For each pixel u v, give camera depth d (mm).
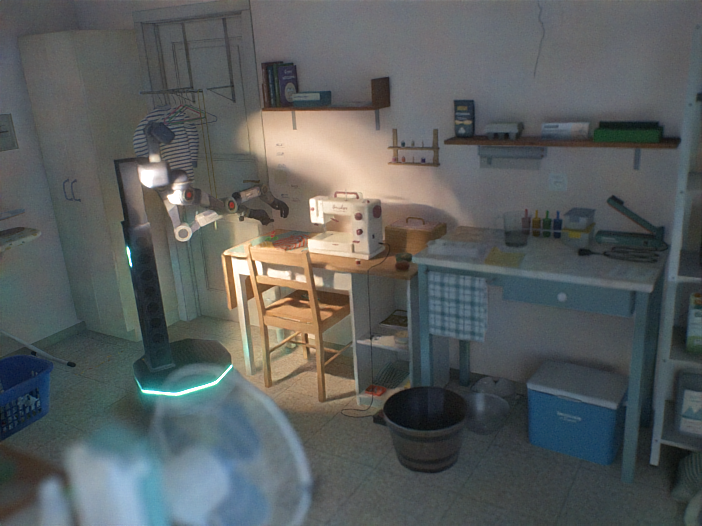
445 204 3321
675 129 2671
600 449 2798
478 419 3202
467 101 3011
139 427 3357
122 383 3830
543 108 2921
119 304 4255
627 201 2855
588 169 2900
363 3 3220
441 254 2873
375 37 3242
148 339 3345
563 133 2818
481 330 2779
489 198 3187
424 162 3270
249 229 4243
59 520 924
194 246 4560
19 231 3878
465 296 2767
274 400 3528
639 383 2542
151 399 3374
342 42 3346
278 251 3276
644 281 2417
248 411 3437
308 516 2632
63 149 4066
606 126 2715
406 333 3240
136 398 3648
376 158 3450
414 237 3244
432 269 2883
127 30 4034
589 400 2752
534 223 3106
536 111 2941
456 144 3010
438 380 3472
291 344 4124
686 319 2877
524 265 2672
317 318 3329
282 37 3527
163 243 4485
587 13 2711
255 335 4360
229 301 3671
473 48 3003
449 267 2835
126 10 4065
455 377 3611
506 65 2949
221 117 4077
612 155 2829
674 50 2588
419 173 3345
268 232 3882
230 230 4336
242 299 3656
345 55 3360
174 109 3912
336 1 3294
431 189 3337
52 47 3827
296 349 4115
